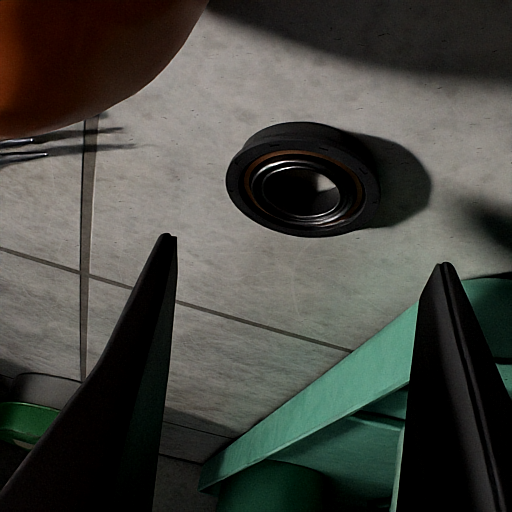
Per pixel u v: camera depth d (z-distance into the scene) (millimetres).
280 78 104
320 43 95
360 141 115
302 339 210
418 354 105
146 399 85
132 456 79
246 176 122
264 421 291
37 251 185
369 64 97
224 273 175
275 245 156
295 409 240
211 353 240
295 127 112
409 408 107
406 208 132
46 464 68
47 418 305
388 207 133
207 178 135
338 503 491
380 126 110
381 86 101
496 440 76
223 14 93
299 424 227
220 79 107
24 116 51
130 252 174
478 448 77
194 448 441
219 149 125
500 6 82
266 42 97
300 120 113
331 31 93
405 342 153
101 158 135
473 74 95
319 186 130
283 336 210
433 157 115
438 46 91
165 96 113
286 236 151
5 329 267
